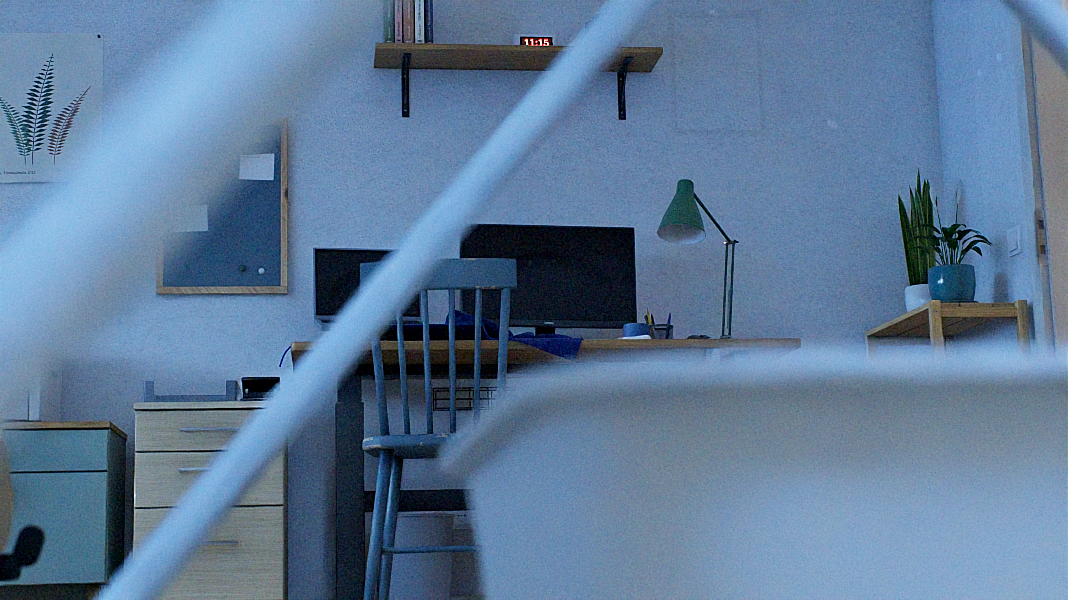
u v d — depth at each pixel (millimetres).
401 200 5147
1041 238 4654
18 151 5019
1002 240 4926
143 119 242
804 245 5290
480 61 5165
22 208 4993
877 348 5261
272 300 5041
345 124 5166
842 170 5351
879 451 341
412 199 5152
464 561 4978
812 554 338
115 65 5105
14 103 5042
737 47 5378
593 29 741
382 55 5082
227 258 5035
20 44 5078
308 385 696
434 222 715
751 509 337
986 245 5045
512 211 5186
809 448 339
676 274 5219
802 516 338
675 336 5184
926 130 5413
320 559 4925
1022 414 345
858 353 331
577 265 4976
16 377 235
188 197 243
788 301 5251
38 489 4440
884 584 340
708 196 5277
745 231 5273
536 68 5251
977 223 5113
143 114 243
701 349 4512
